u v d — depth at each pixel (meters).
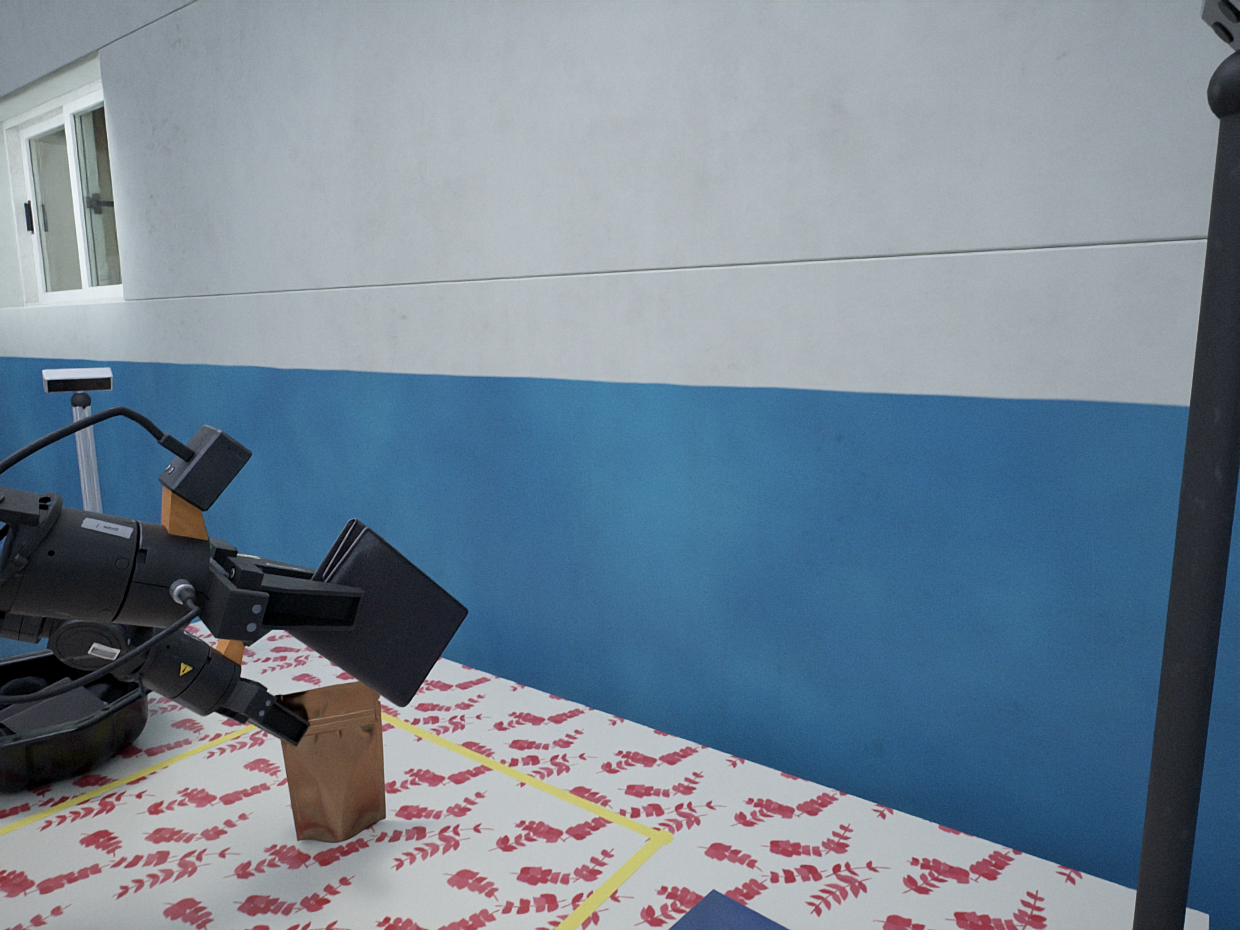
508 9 1.197
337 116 1.465
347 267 1.506
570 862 0.816
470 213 1.299
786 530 1.040
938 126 0.868
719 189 1.032
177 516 0.455
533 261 1.234
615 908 0.751
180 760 1.015
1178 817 0.336
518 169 1.227
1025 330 0.845
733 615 1.105
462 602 1.439
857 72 0.911
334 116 1.470
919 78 0.873
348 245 1.496
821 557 1.016
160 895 0.772
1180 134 0.746
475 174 1.281
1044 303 0.831
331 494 1.635
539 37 1.170
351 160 1.458
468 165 1.288
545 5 1.156
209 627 0.429
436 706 1.156
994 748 0.921
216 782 0.965
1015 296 0.846
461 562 1.426
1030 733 0.895
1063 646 0.864
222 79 1.670
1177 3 0.734
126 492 2.217
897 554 0.958
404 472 1.487
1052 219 0.817
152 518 2.142
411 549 1.505
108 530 0.431
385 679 0.549
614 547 1.214
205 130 1.734
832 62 0.926
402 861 0.820
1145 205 0.769
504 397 1.309
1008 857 0.818
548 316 1.231
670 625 1.171
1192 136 0.741
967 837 0.850
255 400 1.759
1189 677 0.327
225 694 0.764
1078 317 0.815
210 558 0.493
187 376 1.926
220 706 0.793
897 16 0.878
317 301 1.576
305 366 1.630
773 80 0.970
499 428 1.325
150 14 1.806
